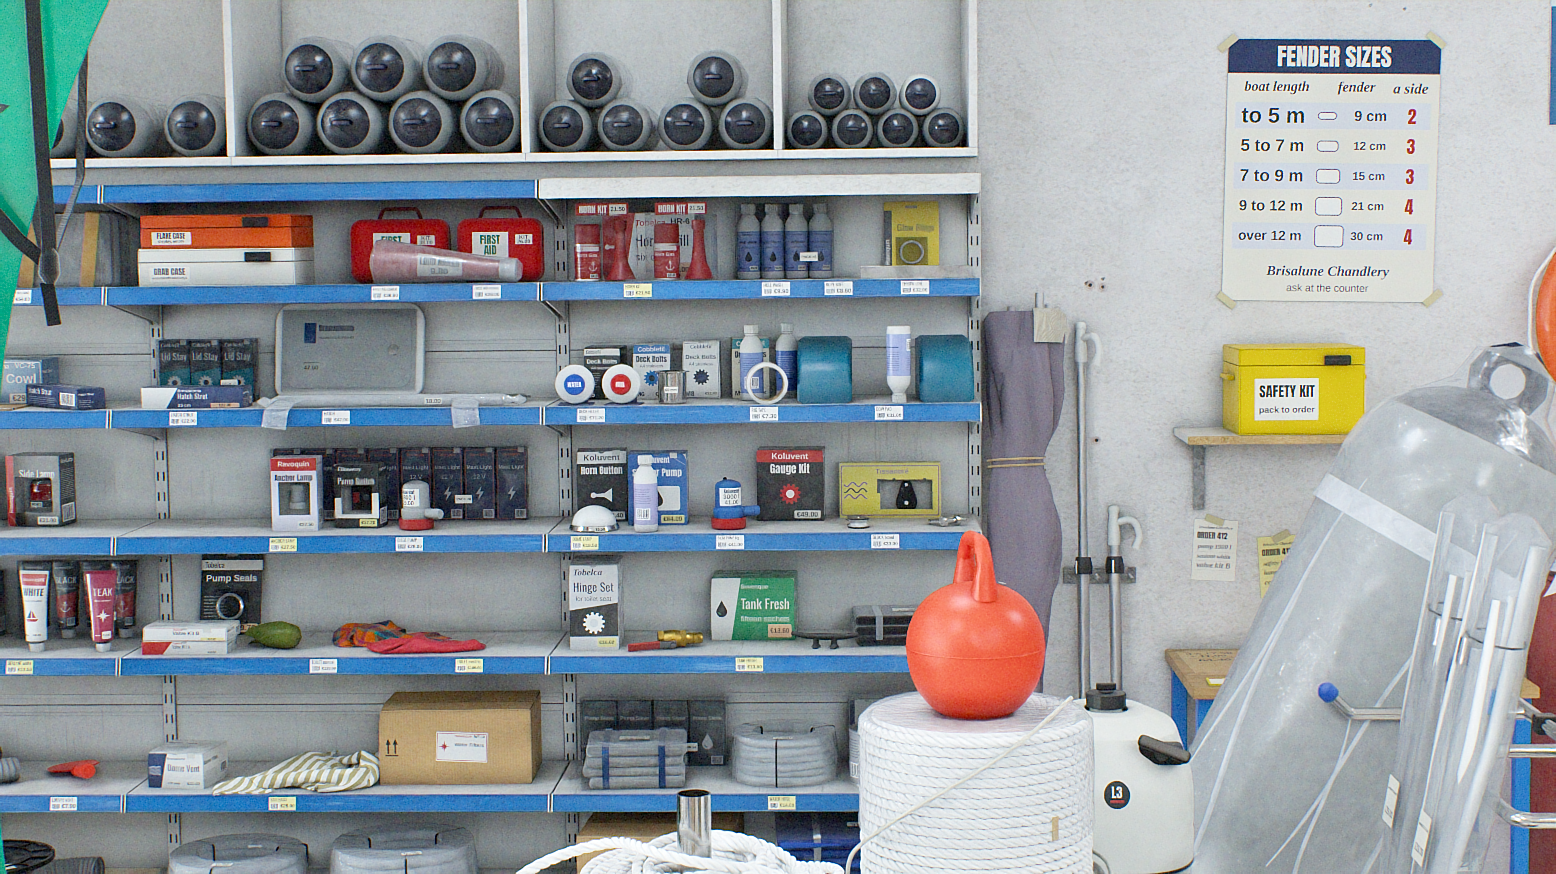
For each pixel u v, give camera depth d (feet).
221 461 18.051
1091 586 18.024
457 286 16.671
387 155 16.467
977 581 10.331
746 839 9.818
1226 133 17.662
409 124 16.402
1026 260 17.820
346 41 17.846
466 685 18.132
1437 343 17.751
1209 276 17.775
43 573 17.326
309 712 18.197
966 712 10.355
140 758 18.289
